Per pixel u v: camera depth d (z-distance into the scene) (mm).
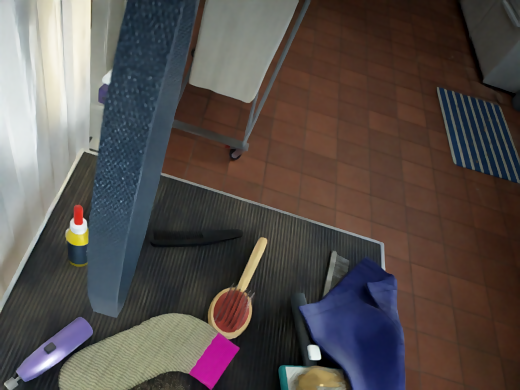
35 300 521
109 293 184
